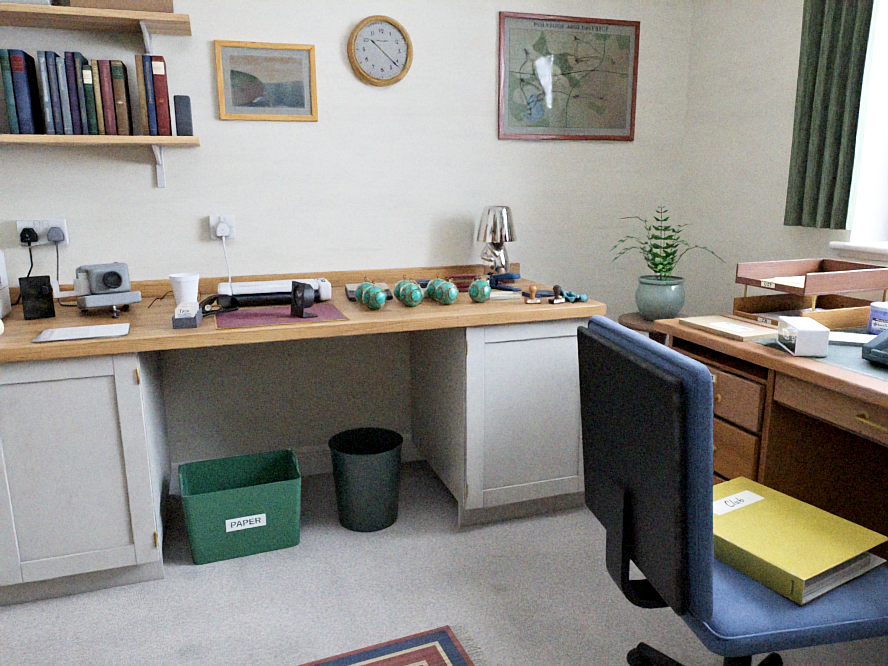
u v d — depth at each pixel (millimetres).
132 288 2418
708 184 2885
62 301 2356
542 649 1745
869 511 1906
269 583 2038
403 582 2038
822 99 2204
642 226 3040
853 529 1302
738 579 1222
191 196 2435
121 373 1850
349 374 2755
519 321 2161
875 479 1887
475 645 1762
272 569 2111
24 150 2247
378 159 2614
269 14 2393
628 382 1167
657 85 2920
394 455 2301
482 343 2170
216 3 2334
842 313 1909
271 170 2501
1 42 2168
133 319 2060
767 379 1715
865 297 2224
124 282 2078
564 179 2874
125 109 2119
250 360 2619
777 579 1185
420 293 2204
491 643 1769
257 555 2190
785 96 2468
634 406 1155
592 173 2909
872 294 2200
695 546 1071
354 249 2657
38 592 1958
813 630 1113
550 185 2860
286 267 2590
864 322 1945
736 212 2743
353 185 2605
